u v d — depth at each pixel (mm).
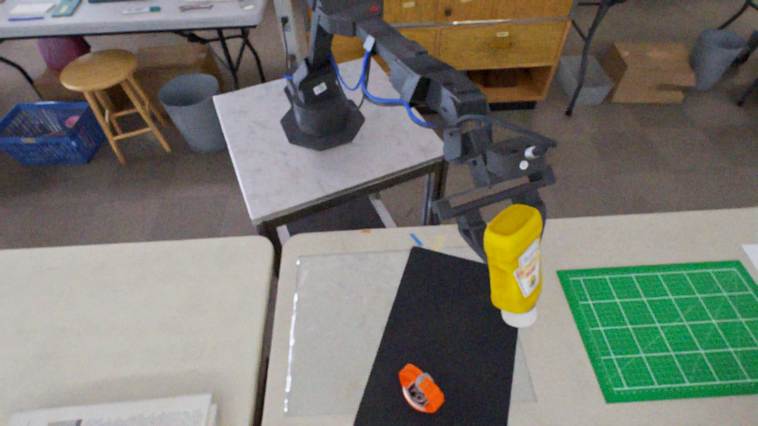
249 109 1095
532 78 2302
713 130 2148
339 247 841
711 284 763
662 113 2247
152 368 692
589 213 1816
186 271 813
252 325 737
